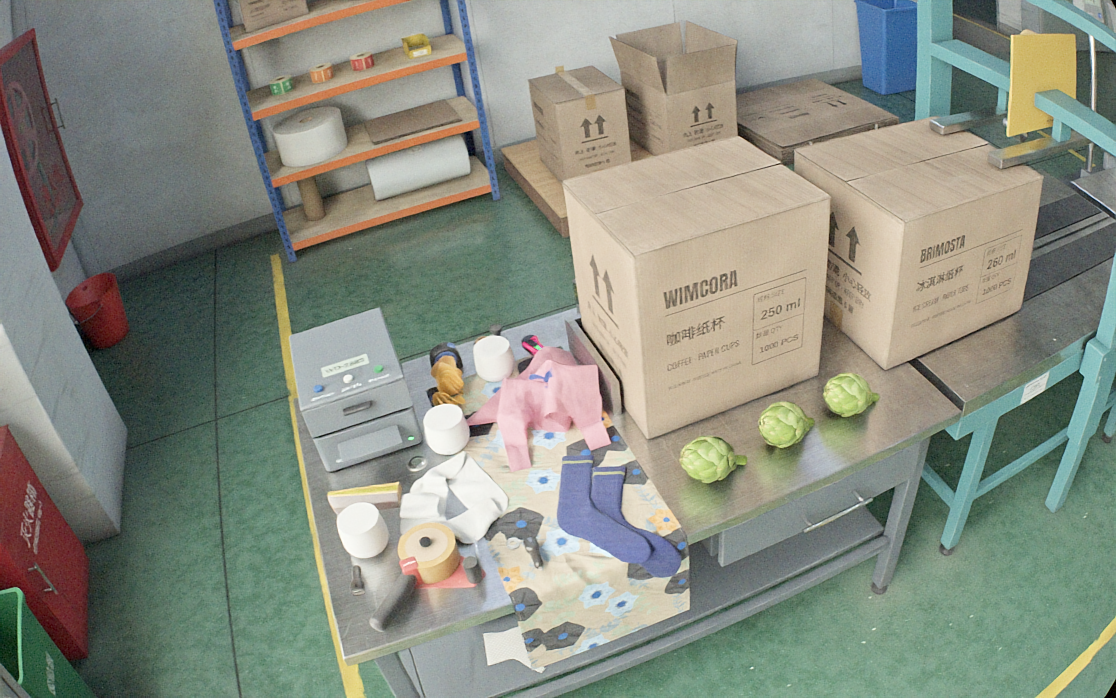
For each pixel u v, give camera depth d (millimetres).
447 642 1786
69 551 2243
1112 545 1862
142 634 2148
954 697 1663
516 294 3366
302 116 3783
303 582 2281
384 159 3944
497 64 4153
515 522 1515
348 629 1356
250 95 3657
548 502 1545
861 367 1726
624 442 1649
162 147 3745
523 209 3971
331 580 1452
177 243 4048
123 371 3327
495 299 3357
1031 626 1755
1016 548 1977
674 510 1487
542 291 3357
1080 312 1756
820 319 1634
